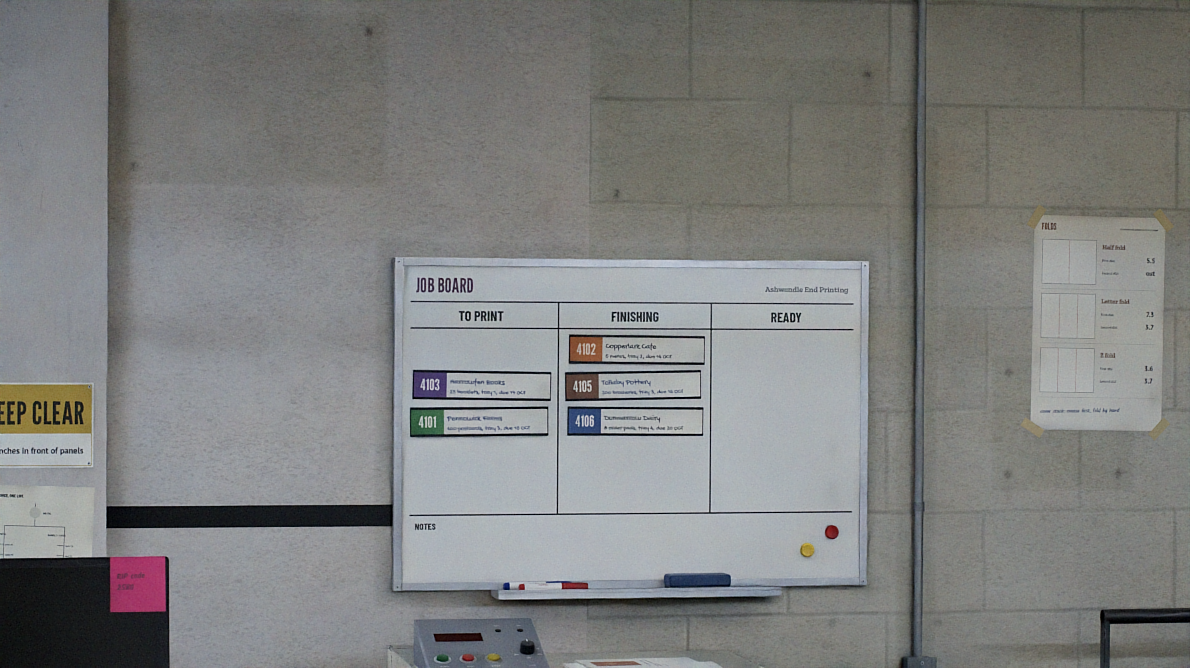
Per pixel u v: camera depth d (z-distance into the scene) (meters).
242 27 5.832
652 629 5.999
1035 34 6.143
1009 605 6.143
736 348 6.013
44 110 5.741
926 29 6.080
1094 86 6.168
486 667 5.294
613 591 5.896
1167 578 6.208
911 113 6.094
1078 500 6.169
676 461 5.991
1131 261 6.185
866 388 6.063
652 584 5.981
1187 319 6.212
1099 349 6.173
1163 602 6.207
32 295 5.740
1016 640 6.146
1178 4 6.202
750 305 6.018
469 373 5.906
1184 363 6.211
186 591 5.821
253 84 5.837
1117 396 6.182
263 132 5.842
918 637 6.081
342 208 5.873
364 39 5.878
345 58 5.871
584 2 5.962
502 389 5.919
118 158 5.789
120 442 5.794
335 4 5.867
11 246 5.731
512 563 5.929
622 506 5.971
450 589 5.903
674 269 5.987
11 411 5.731
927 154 6.101
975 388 6.125
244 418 5.840
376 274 5.887
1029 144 6.143
